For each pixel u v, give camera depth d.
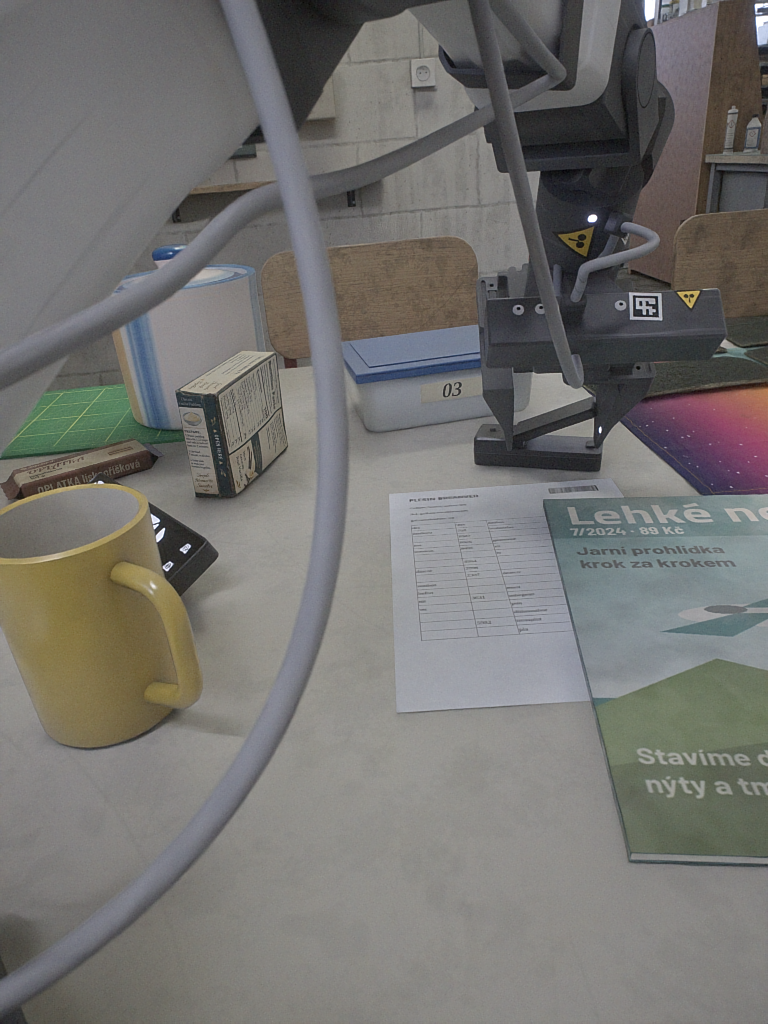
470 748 0.313
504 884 0.255
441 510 0.517
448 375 0.651
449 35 0.289
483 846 0.269
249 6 0.112
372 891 0.257
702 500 0.489
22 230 0.123
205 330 0.665
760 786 0.277
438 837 0.274
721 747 0.295
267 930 0.247
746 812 0.267
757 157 3.653
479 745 0.314
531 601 0.407
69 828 0.291
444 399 0.660
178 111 0.141
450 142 0.221
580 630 0.371
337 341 0.117
